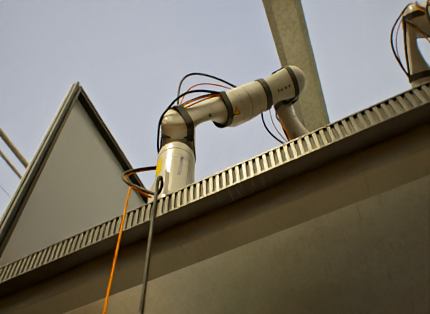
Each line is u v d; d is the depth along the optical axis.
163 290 0.779
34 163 1.152
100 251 0.692
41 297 0.714
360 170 0.574
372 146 0.596
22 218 1.069
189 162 0.858
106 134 1.646
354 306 0.825
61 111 1.371
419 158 0.556
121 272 0.672
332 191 0.586
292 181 0.623
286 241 0.712
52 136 1.265
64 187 1.292
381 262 0.751
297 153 0.602
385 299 0.815
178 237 0.656
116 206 1.586
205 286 0.776
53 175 1.256
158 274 0.678
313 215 0.611
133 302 0.797
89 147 1.524
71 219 1.276
